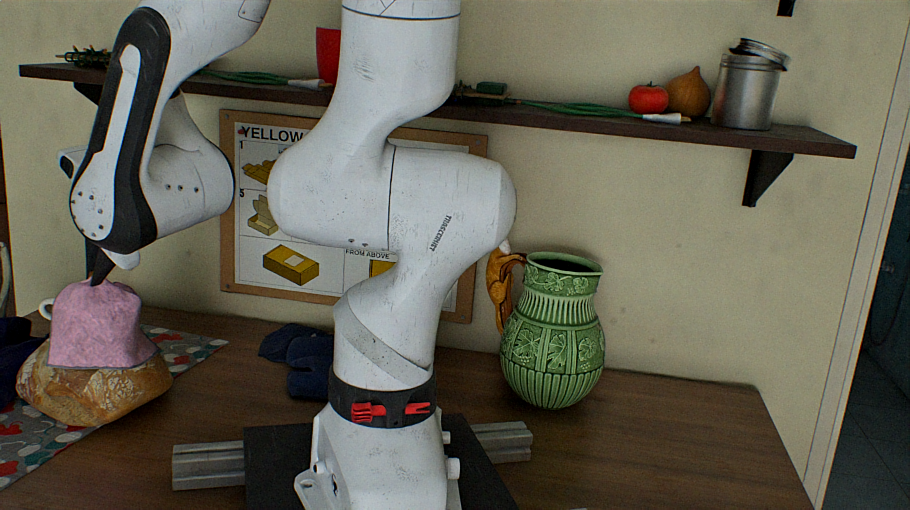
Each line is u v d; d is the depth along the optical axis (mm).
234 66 1376
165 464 993
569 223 1354
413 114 731
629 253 1351
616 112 1116
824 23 1207
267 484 888
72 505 898
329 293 1450
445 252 783
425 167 776
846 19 1201
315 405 1175
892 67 1208
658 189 1315
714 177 1295
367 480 787
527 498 984
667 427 1197
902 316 3379
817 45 1217
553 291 1158
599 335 1198
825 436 1383
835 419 1372
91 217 794
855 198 1268
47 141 1473
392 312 798
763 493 1039
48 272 1549
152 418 1100
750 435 1194
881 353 3549
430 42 700
